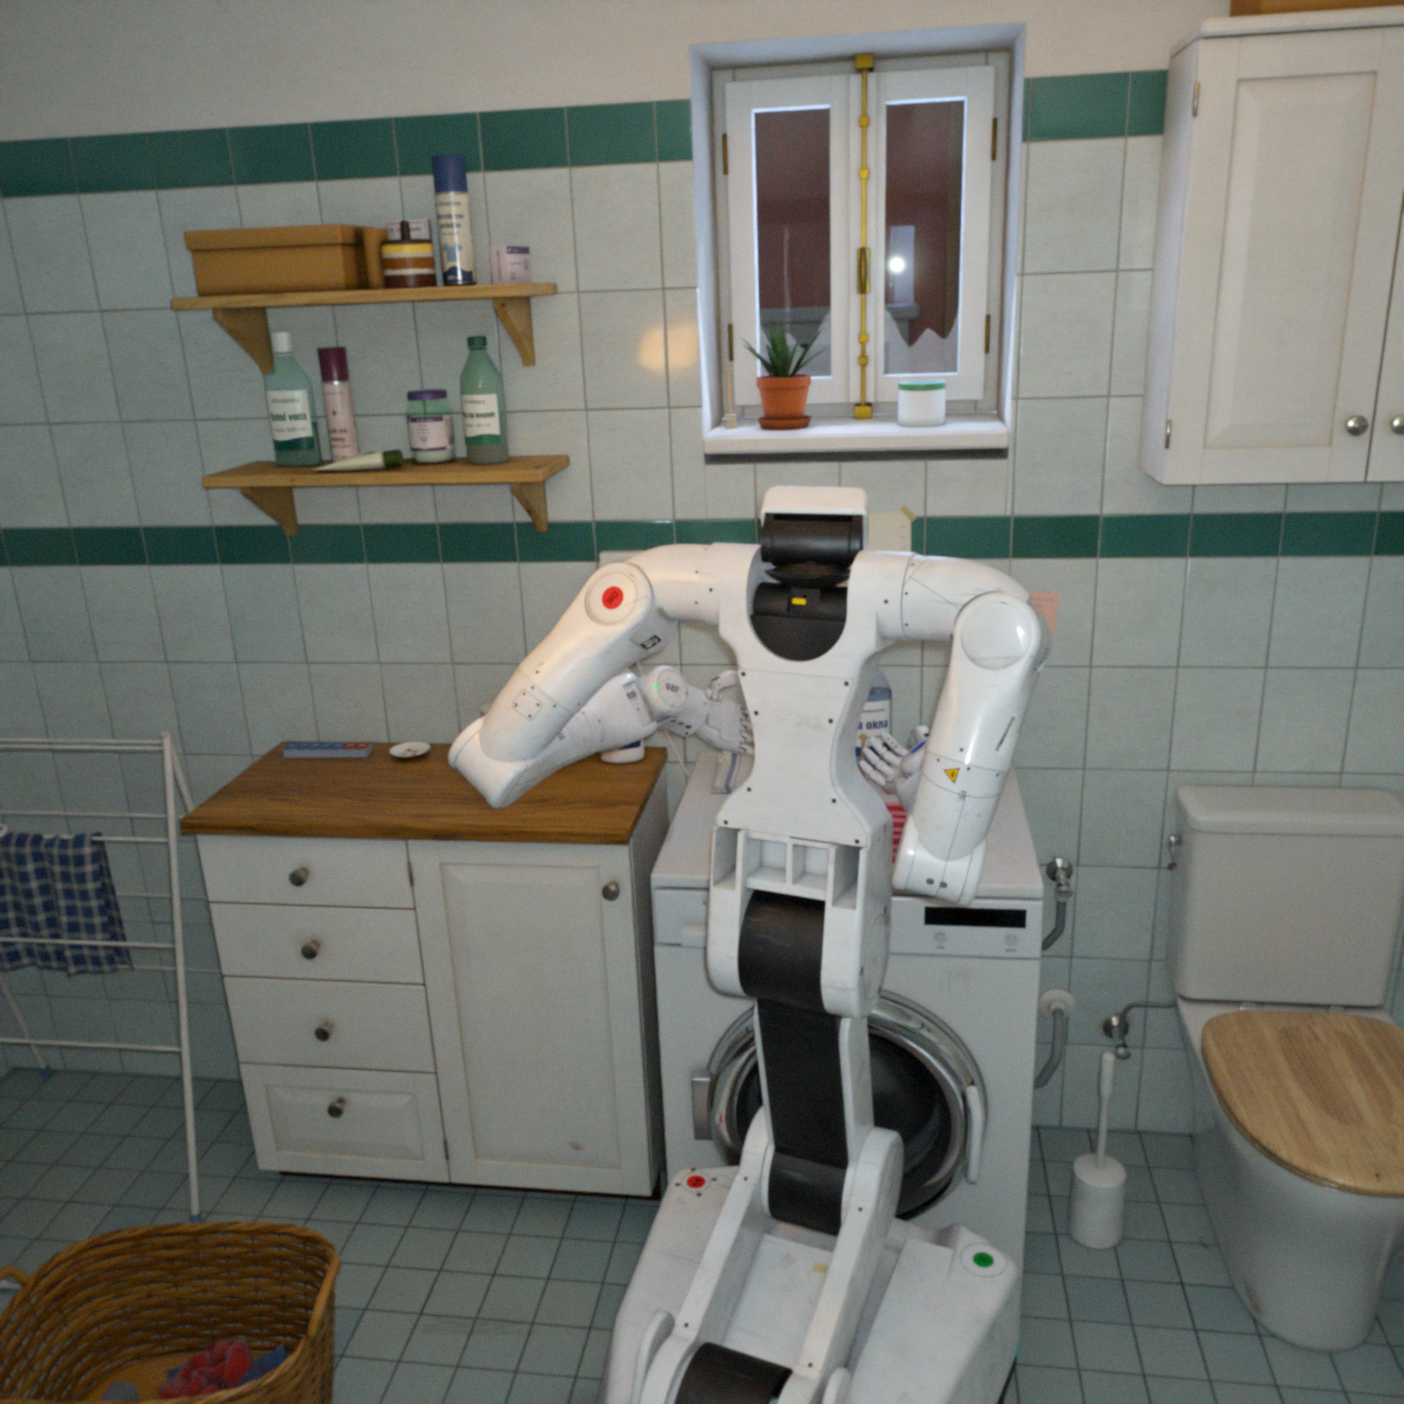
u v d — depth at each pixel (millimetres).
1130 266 2054
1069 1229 2327
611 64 2072
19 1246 2404
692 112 2085
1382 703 2233
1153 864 2396
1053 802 2382
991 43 2142
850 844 1469
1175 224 1889
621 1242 2355
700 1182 1948
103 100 2206
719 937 1537
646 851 2277
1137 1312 2149
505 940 2223
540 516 2285
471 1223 2416
